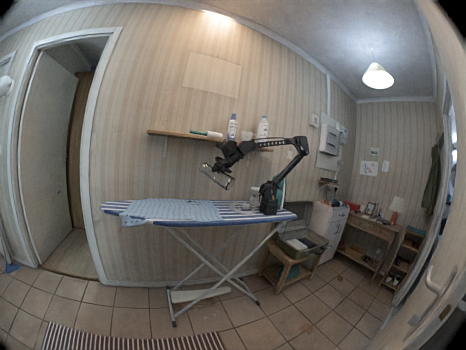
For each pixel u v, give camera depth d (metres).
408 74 0.616
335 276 1.398
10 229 0.435
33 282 0.444
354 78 1.274
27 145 0.592
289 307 1.032
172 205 0.874
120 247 0.955
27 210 0.618
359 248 1.585
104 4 0.443
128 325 0.648
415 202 0.972
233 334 0.770
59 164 1.162
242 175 1.222
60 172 1.196
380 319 0.577
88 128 0.726
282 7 0.671
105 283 0.921
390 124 1.296
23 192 0.578
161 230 1.060
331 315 0.851
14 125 0.389
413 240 0.899
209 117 1.036
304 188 1.538
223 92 1.032
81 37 0.493
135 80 0.789
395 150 1.269
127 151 0.876
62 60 0.770
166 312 0.878
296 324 0.834
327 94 1.443
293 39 1.043
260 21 0.900
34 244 0.641
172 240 1.107
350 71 1.184
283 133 1.298
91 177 0.803
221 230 1.250
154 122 0.906
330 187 1.703
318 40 0.933
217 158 0.838
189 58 0.883
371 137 1.616
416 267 0.583
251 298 1.157
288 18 0.780
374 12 0.297
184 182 1.062
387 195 1.384
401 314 0.216
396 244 1.134
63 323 0.358
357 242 1.723
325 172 1.648
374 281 1.133
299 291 1.229
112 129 0.807
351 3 0.351
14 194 0.473
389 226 1.108
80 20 0.411
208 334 0.745
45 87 0.622
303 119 1.364
